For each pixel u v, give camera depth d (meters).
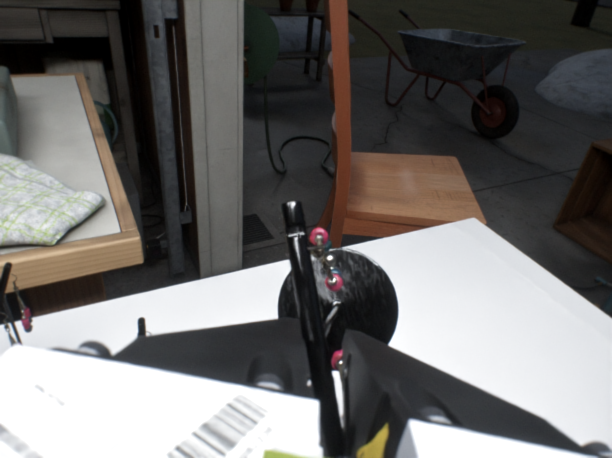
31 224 0.509
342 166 1.359
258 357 0.085
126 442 0.051
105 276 1.731
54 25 1.662
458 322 0.529
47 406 0.053
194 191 1.560
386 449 0.072
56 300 0.604
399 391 0.082
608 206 2.372
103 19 1.721
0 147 0.628
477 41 3.504
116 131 2.078
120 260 0.559
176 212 1.633
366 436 0.085
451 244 0.662
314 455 0.055
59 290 0.598
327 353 0.106
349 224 1.472
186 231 1.830
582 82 4.243
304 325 0.106
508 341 0.511
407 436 0.064
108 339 0.464
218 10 1.285
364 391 0.094
